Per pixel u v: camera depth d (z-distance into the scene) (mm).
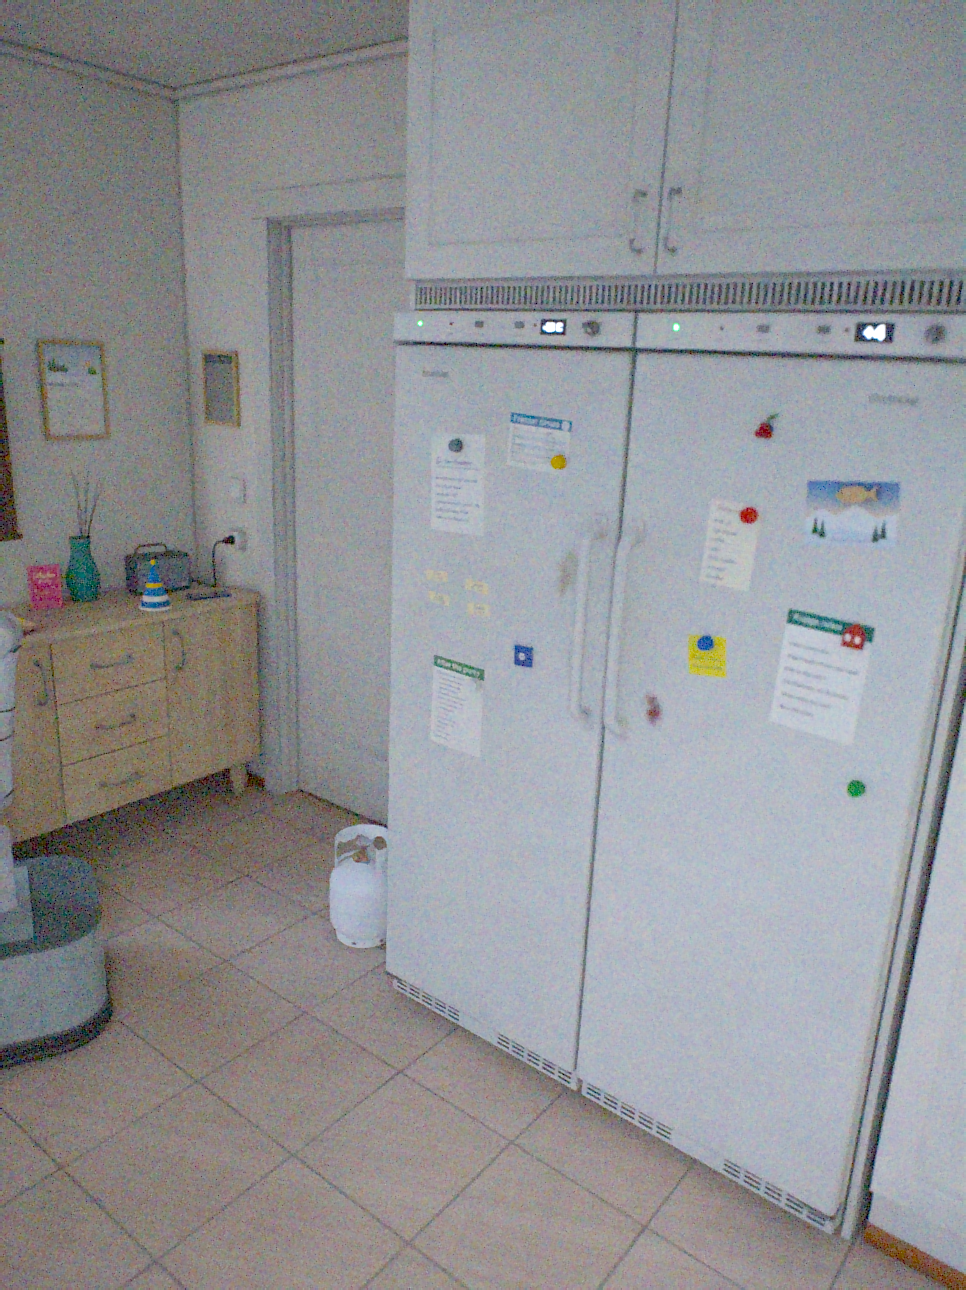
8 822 2965
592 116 1770
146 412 3502
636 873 1984
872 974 1711
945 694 1610
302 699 3694
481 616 2103
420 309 2144
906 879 1722
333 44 2761
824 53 1511
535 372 1892
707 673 1791
